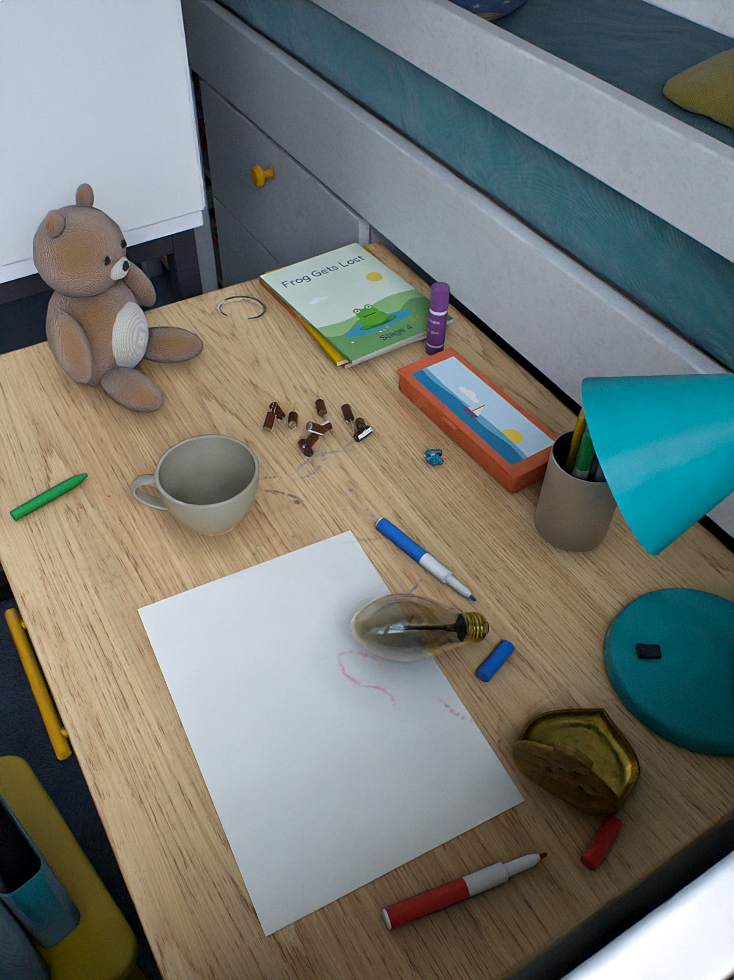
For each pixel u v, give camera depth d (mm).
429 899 580
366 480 870
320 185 1231
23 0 826
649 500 503
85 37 877
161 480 789
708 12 604
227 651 725
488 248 932
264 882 597
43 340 2094
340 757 662
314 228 1298
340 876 600
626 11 1006
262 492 855
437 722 684
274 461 886
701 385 510
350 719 684
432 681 710
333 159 1166
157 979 1139
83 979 845
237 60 1318
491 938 575
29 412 930
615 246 794
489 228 918
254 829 622
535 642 739
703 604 745
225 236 1661
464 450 898
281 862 606
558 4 1020
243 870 602
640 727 685
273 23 1217
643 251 771
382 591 772
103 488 854
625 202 759
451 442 911
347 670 715
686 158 665
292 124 1235
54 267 831
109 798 636
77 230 827
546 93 771
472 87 857
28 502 824
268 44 1237
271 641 733
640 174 711
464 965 564
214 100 1458
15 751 1357
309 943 571
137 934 1176
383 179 1071
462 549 809
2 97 870
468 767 658
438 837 621
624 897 655
